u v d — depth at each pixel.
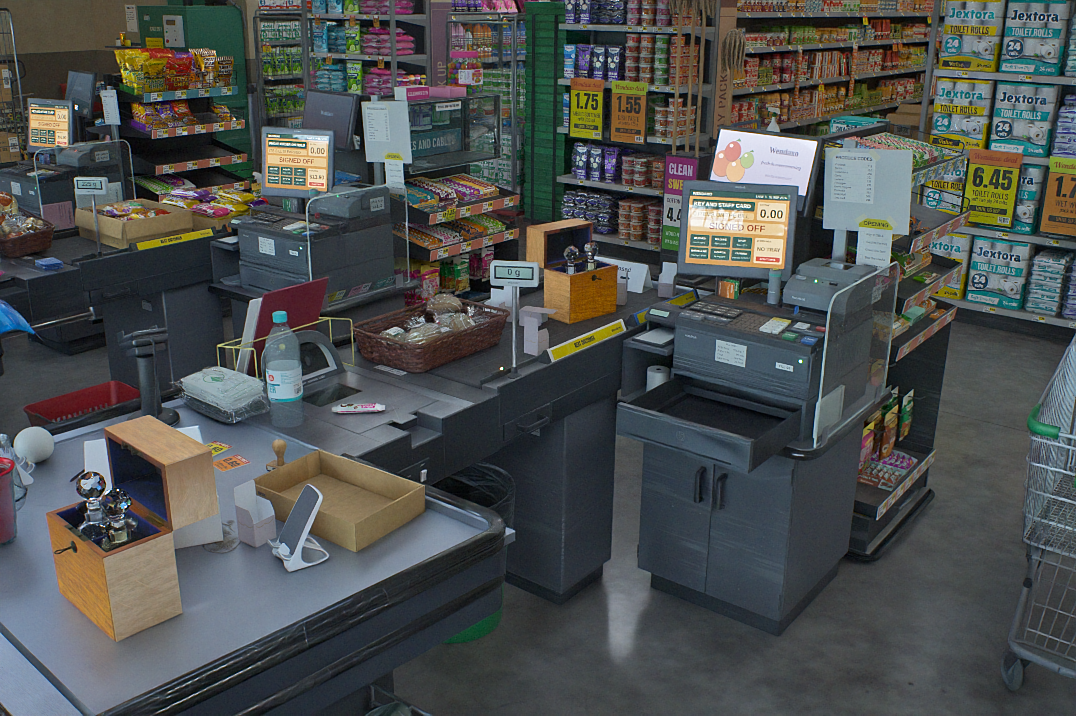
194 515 1.706
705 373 2.994
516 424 2.769
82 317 4.501
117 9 11.896
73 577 1.713
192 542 1.940
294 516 1.894
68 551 1.699
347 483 2.194
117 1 11.856
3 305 3.138
